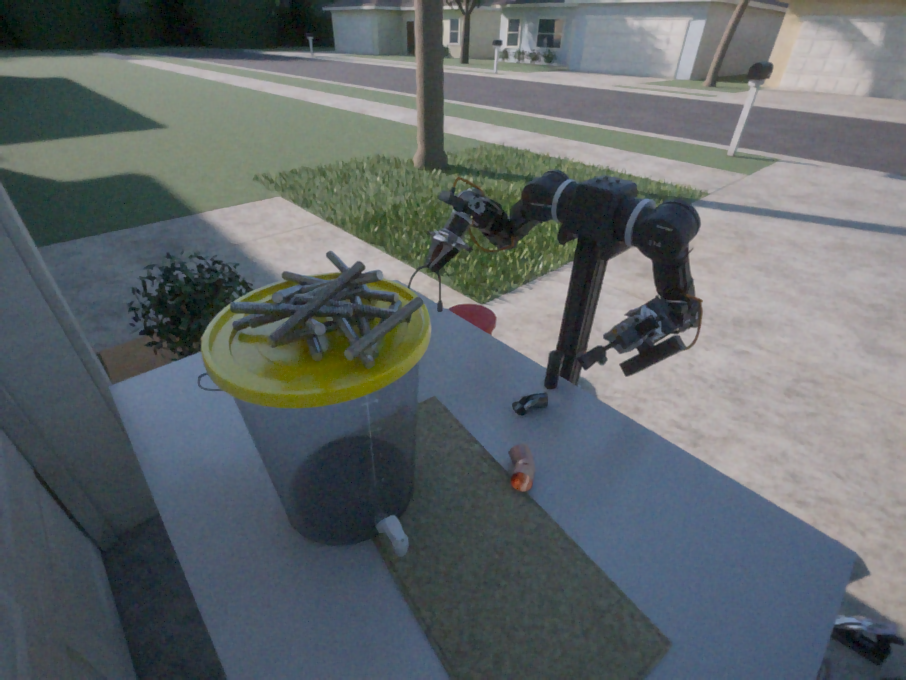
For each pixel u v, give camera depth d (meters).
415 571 0.729
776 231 4.175
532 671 0.617
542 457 0.936
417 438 0.967
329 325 0.612
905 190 5.455
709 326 2.782
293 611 0.679
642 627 0.665
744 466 1.874
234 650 0.634
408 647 0.642
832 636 1.336
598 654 0.635
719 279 3.319
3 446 1.106
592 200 0.951
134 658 1.260
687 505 0.846
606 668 0.621
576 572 0.732
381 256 3.535
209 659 1.263
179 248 3.592
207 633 1.318
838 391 2.285
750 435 2.021
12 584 0.805
